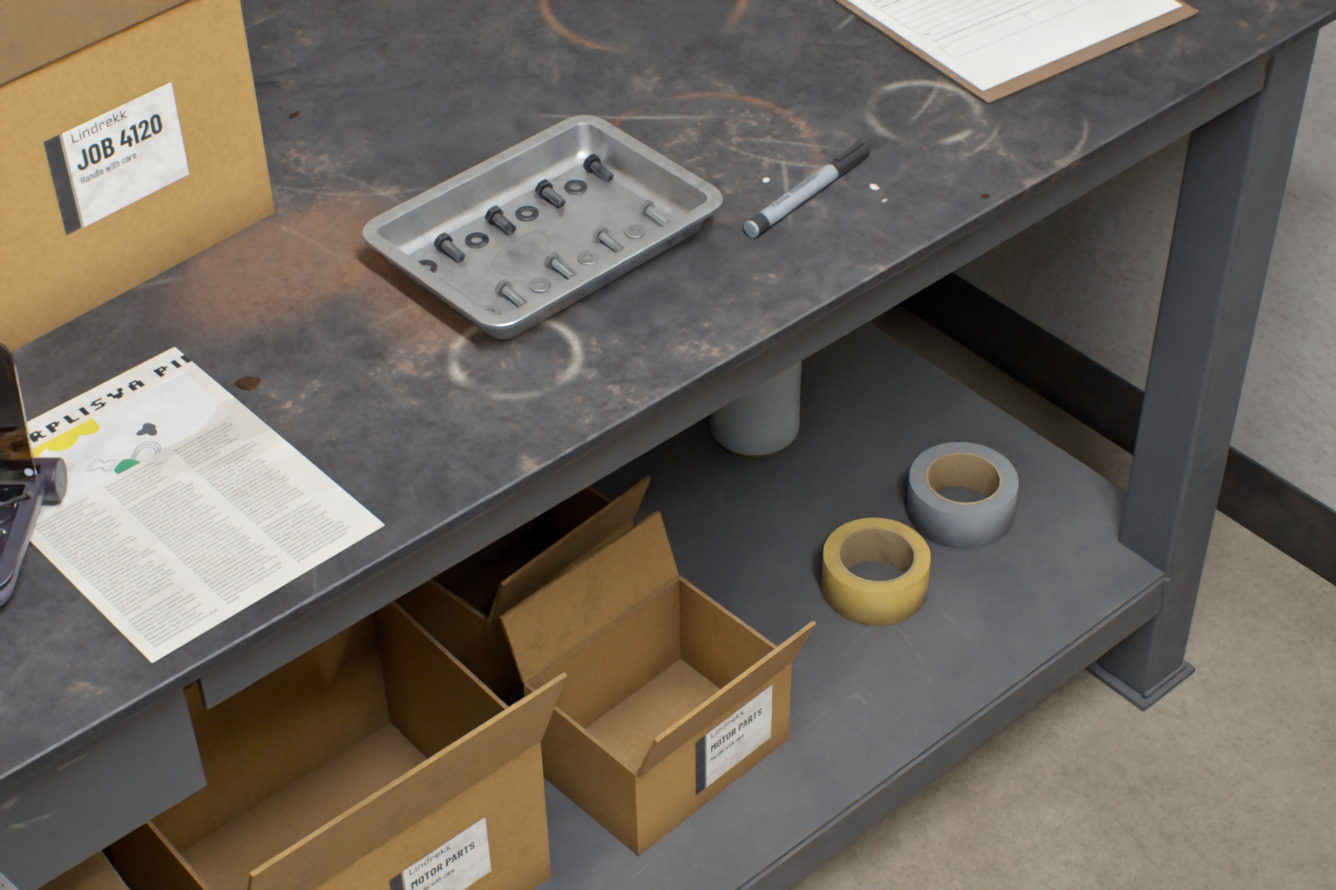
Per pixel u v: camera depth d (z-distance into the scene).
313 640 1.377
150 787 1.338
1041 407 2.751
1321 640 2.448
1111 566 2.259
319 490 1.362
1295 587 2.510
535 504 1.460
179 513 1.348
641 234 1.550
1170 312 2.067
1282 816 2.264
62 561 1.318
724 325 1.481
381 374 1.447
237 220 1.561
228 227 1.558
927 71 1.715
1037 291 2.686
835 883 2.208
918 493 2.275
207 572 1.309
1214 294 2.011
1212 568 2.535
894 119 1.665
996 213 1.587
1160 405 2.138
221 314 1.497
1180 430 2.132
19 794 1.264
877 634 2.191
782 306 1.496
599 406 1.420
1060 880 2.207
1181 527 2.209
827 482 2.359
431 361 1.456
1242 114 1.885
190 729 1.335
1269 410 2.469
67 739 1.215
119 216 1.481
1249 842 2.240
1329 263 2.300
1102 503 2.330
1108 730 2.354
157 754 1.327
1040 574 2.252
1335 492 2.447
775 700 2.031
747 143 1.644
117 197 1.471
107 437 1.402
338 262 1.539
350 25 1.778
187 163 1.502
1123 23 1.757
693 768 1.981
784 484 2.358
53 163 1.418
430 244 1.547
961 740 2.114
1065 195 1.719
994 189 1.595
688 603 2.099
